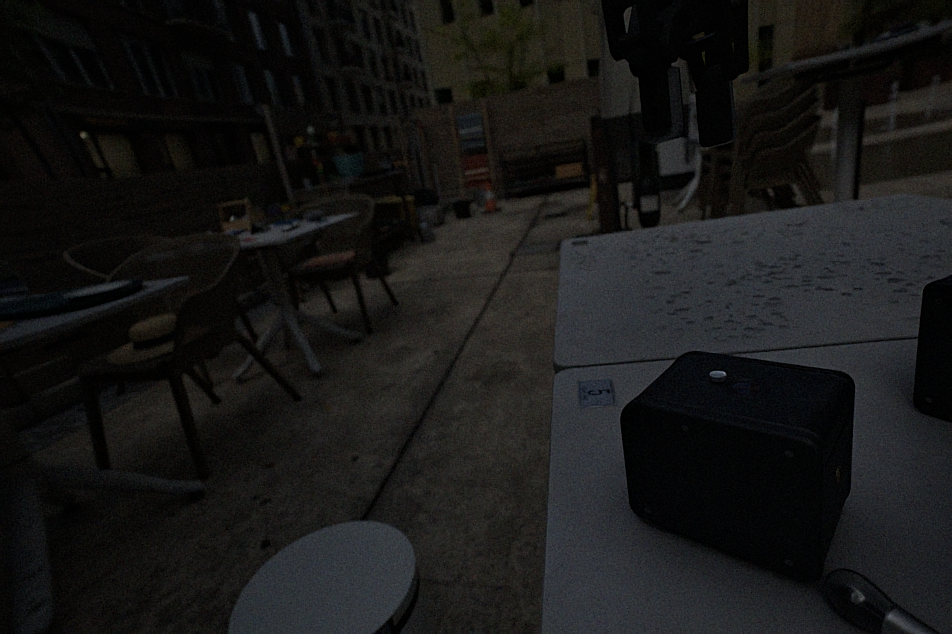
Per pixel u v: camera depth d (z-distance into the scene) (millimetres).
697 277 837
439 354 2714
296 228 2659
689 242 1065
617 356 601
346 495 1682
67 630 1386
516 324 2968
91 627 1371
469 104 9404
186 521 1689
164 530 1665
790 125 3436
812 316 624
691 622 277
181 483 1767
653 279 864
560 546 341
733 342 590
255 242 2336
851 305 636
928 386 406
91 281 2635
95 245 2839
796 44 1799
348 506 1626
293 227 2624
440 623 1173
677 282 828
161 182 3616
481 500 1550
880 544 308
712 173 4249
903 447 383
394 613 701
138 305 2677
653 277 875
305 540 851
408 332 3140
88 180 3108
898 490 345
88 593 1481
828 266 786
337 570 772
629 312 733
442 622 1175
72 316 1347
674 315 696
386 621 689
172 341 1991
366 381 2531
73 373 2888
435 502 1575
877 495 343
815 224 1040
